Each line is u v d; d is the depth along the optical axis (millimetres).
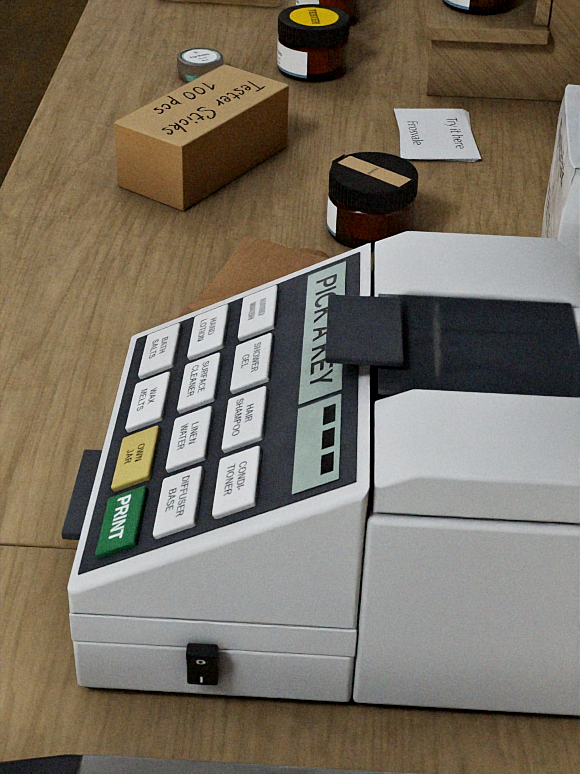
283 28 1075
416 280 599
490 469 495
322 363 575
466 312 598
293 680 560
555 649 541
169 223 900
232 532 515
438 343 605
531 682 553
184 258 864
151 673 562
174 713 568
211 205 921
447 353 608
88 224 896
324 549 514
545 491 493
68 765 514
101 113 1033
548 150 1003
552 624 532
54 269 849
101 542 544
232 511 522
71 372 762
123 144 914
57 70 1095
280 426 554
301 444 536
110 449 603
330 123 1029
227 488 533
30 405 736
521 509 499
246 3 1220
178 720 565
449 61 1057
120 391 642
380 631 540
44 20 3522
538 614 529
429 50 1149
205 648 544
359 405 541
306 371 576
